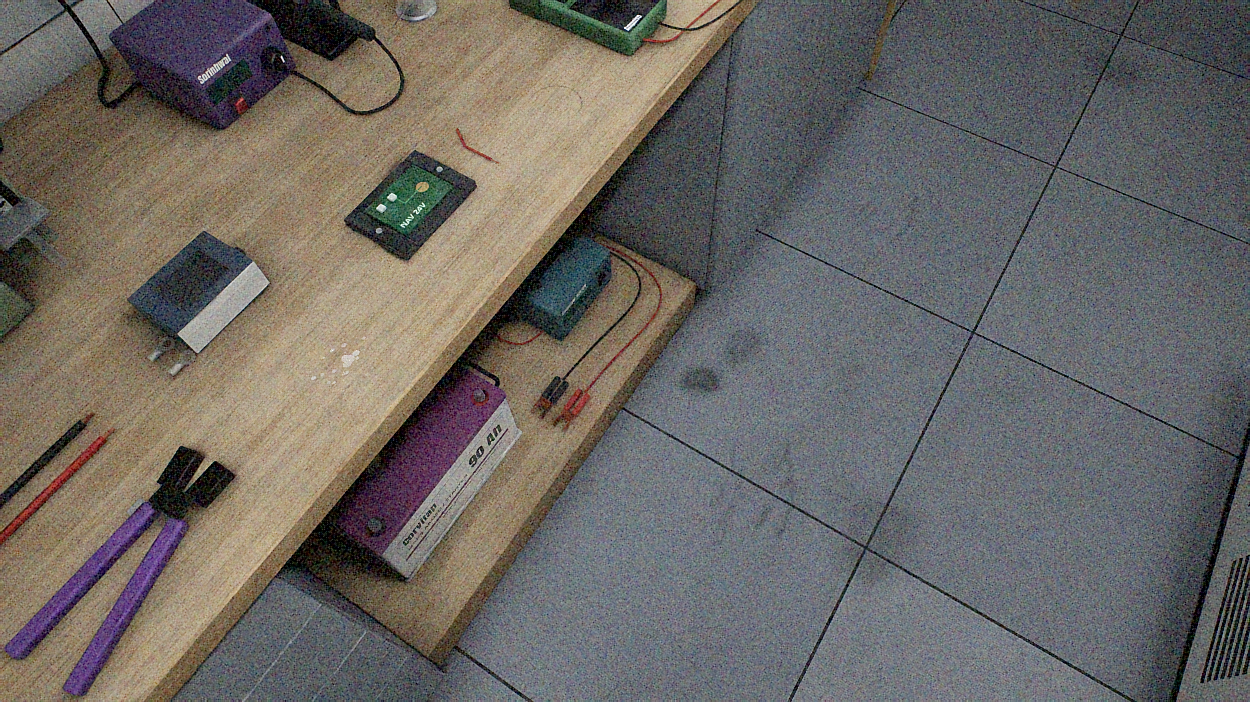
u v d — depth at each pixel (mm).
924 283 1861
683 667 1458
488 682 1453
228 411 757
